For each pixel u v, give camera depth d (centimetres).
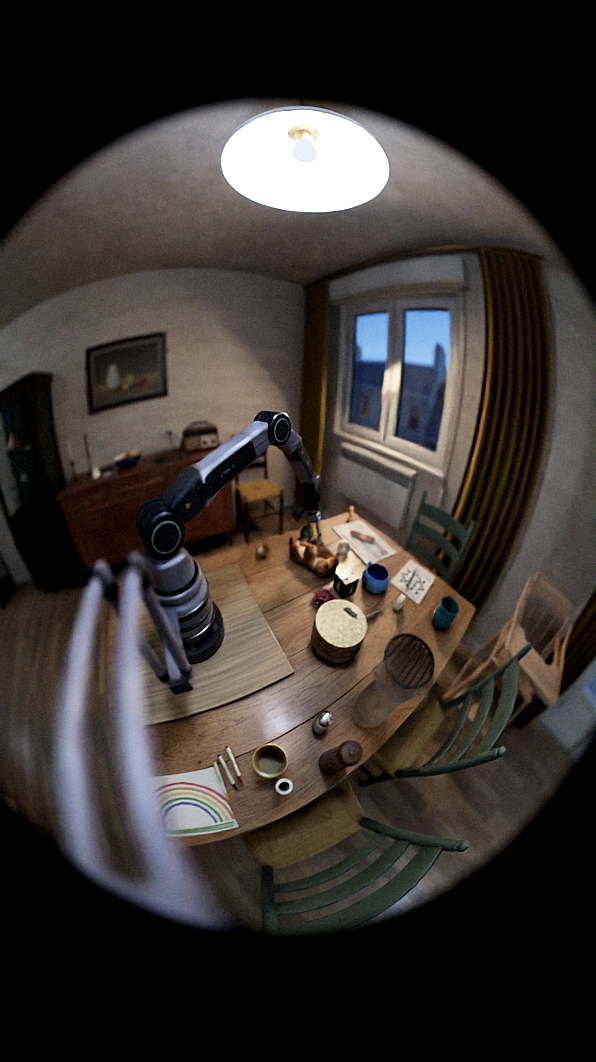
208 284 135.1
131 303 111.0
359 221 59.0
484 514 89.5
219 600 70.9
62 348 92.6
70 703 5.8
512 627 48.1
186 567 45.1
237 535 237.0
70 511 121.3
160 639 51.5
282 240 92.8
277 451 250.9
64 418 121.3
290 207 24.3
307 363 197.6
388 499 165.3
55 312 69.9
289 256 115.6
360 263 103.3
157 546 38.7
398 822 34.8
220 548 217.8
